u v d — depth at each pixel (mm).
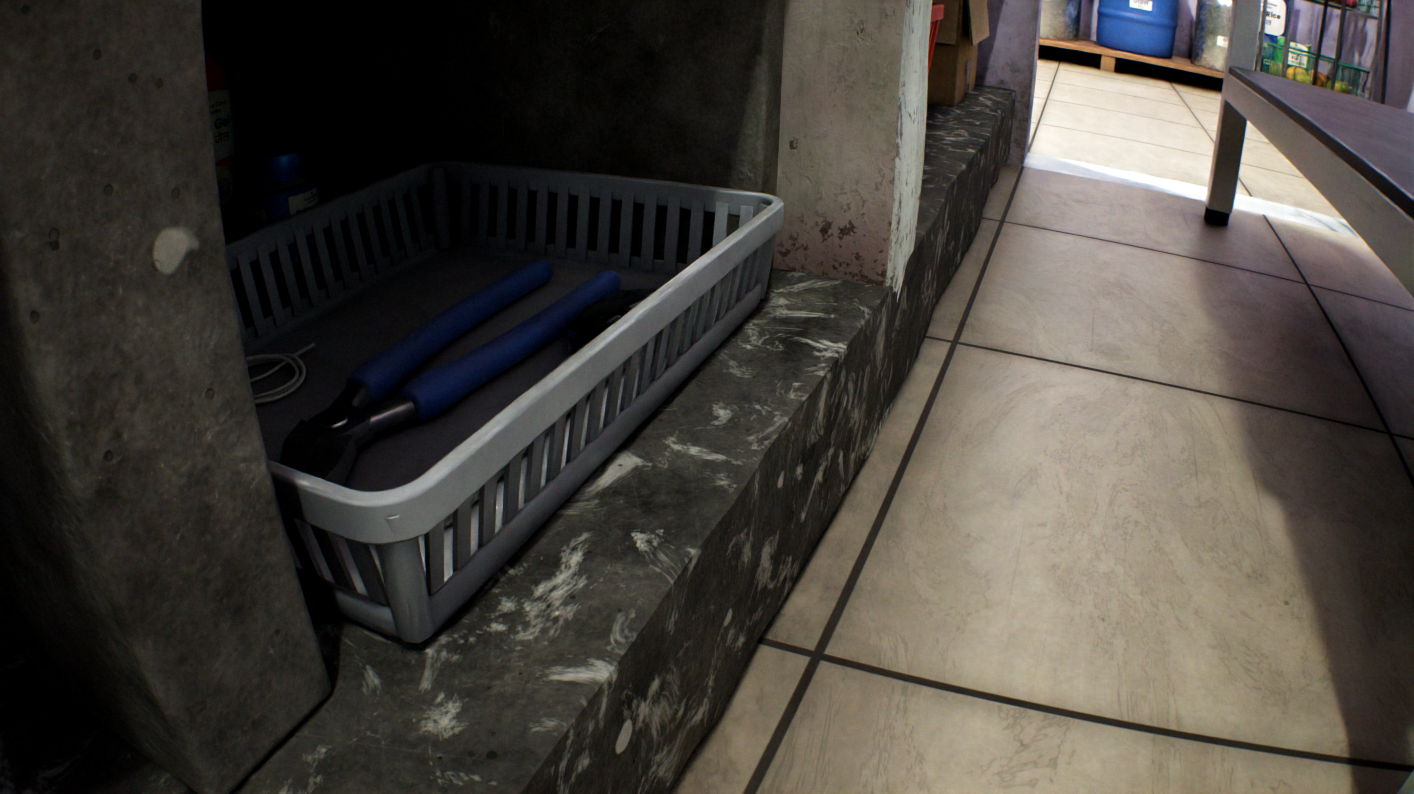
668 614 296
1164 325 823
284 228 445
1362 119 742
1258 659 418
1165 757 366
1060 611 462
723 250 405
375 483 333
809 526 469
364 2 547
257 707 209
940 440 621
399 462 347
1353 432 641
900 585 483
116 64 140
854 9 476
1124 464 596
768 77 480
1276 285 956
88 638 184
